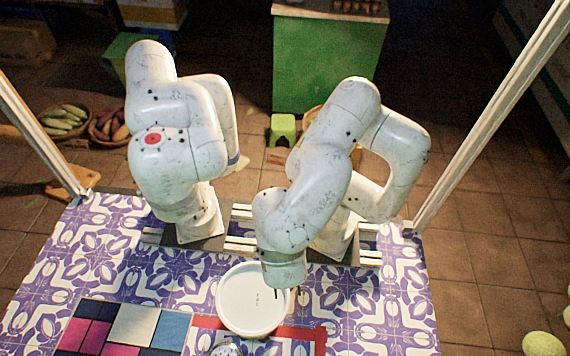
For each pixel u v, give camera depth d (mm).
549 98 2317
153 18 2635
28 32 2657
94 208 1063
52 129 2215
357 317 880
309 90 2230
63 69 2778
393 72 2875
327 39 1939
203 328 853
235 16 3396
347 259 931
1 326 843
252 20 3358
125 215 1050
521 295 1711
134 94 476
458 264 1806
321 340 843
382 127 579
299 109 2365
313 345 836
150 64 516
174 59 2906
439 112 2571
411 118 2519
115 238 1001
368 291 923
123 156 2213
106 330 841
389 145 576
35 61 2710
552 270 1798
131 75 510
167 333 841
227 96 652
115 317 861
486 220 1982
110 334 836
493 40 3250
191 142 421
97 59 2878
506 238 1912
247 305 777
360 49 1964
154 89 475
